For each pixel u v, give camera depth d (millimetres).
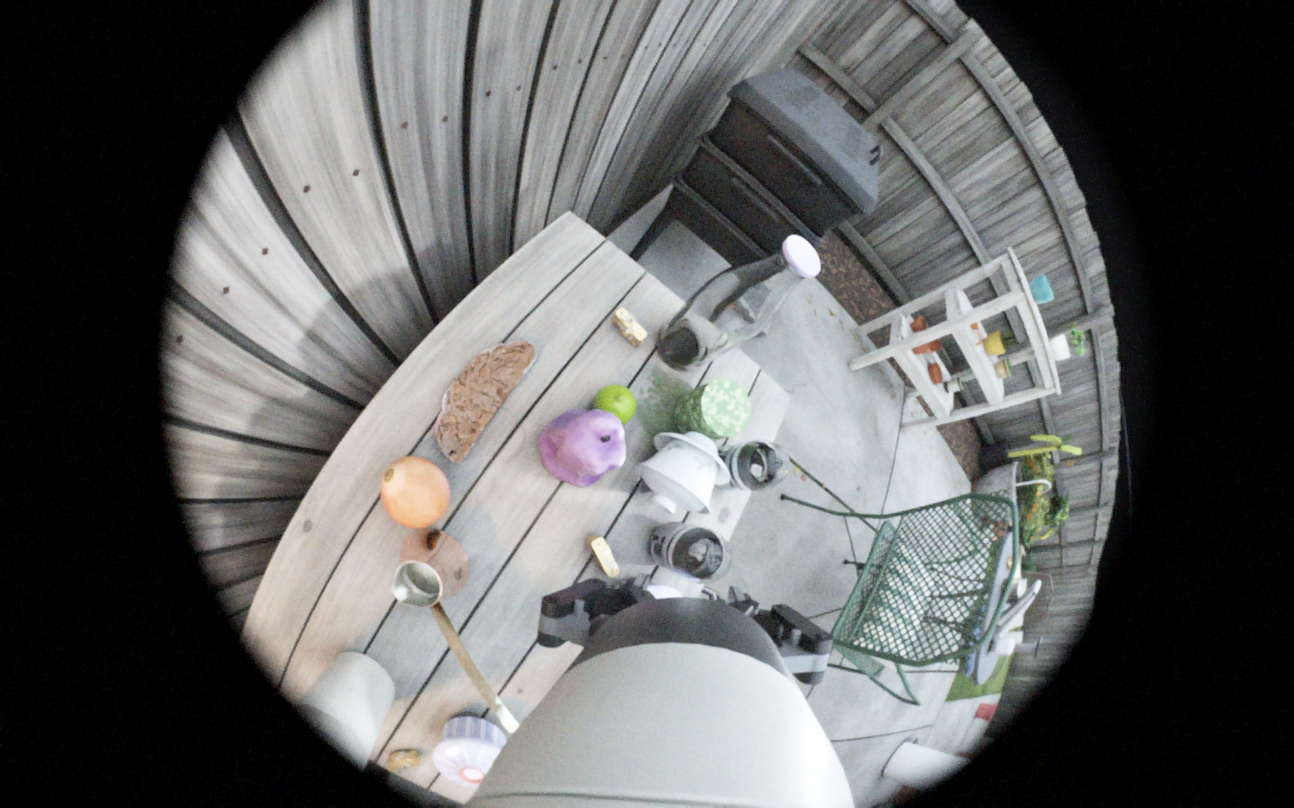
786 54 1151
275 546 303
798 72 793
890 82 1099
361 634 227
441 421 349
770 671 57
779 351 1413
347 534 267
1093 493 1595
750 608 145
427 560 256
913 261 1799
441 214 376
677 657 58
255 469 228
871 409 1603
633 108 625
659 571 416
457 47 188
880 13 825
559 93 381
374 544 280
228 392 158
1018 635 563
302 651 168
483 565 332
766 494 1180
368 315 361
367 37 109
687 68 624
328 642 197
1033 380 1662
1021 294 786
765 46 856
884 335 1898
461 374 377
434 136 261
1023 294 780
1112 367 1020
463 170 369
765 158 675
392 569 280
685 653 60
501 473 377
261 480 245
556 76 343
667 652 60
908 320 1438
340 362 348
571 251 505
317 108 118
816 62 1206
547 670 312
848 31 998
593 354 472
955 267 1626
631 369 490
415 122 223
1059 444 1533
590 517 405
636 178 1073
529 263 471
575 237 516
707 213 880
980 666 523
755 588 1048
